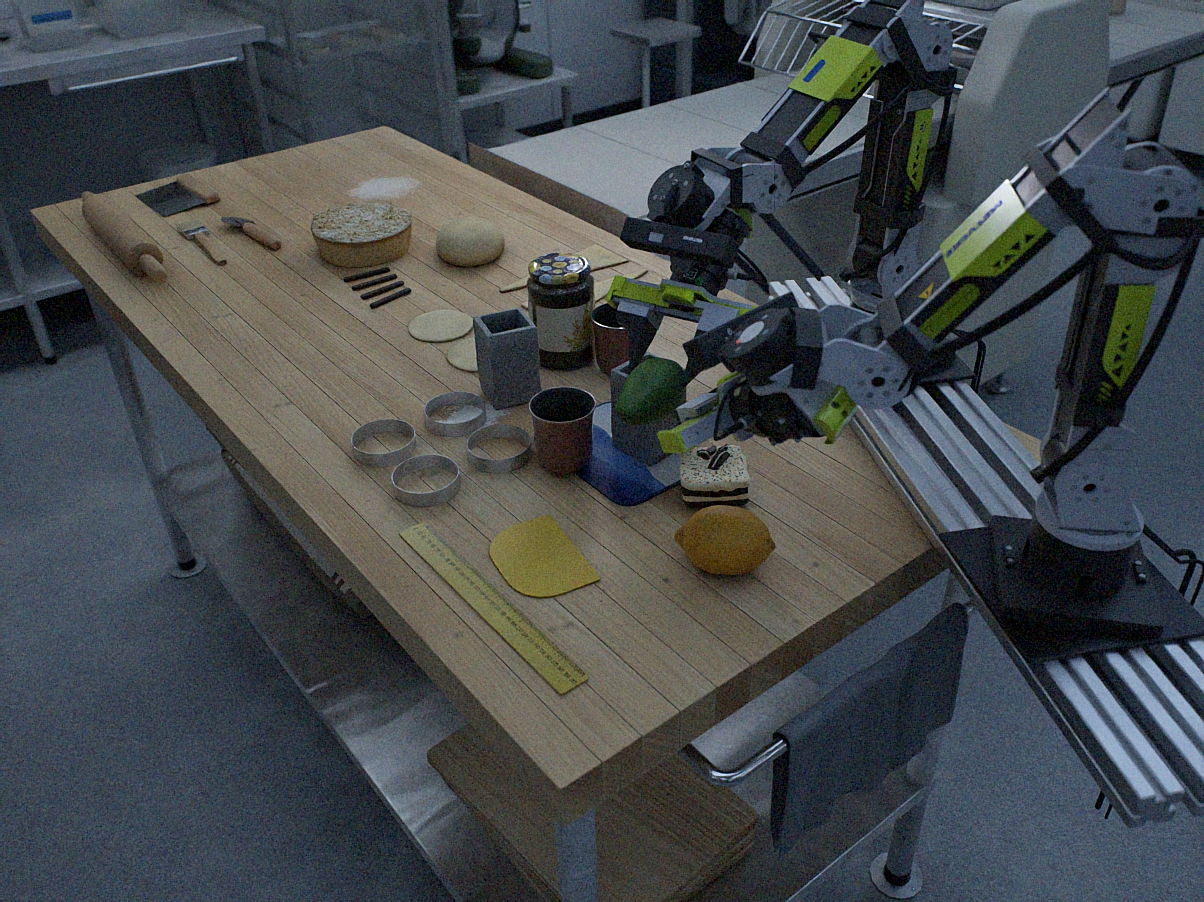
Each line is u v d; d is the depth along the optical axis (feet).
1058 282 2.669
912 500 3.903
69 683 7.314
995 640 7.459
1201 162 15.284
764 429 3.212
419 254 5.977
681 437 3.201
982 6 7.831
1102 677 3.165
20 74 9.623
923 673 3.785
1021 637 3.174
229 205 6.667
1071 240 13.114
